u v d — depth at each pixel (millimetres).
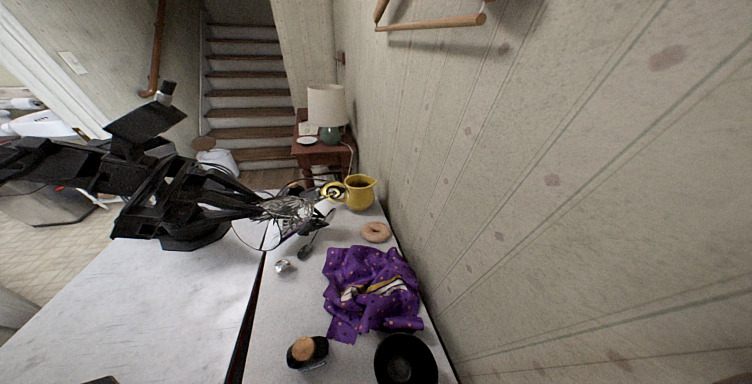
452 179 336
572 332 188
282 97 2443
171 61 1839
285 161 2247
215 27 2602
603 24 141
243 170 2234
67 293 559
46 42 979
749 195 100
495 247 265
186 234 675
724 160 105
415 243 531
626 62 133
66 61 1044
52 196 1433
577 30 155
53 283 1195
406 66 443
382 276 481
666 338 133
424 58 369
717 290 112
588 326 175
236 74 2420
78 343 470
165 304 542
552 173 186
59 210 1468
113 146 196
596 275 164
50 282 1199
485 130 255
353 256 541
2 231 1491
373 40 641
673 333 130
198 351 464
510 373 269
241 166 2194
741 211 103
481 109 256
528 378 243
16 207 1380
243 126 2369
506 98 221
